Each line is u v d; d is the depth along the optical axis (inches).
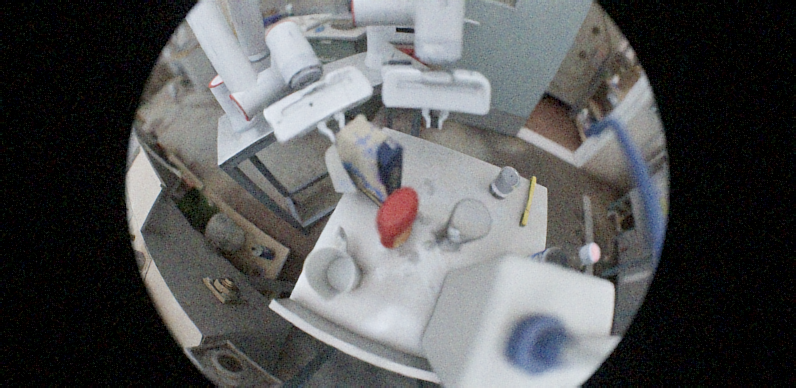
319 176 54.64
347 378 33.23
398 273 15.90
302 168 62.13
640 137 38.69
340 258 16.04
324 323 12.41
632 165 2.99
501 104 61.36
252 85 12.37
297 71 11.17
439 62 10.74
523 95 55.10
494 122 69.32
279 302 11.66
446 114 14.12
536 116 82.67
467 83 11.67
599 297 5.68
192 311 8.42
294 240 50.53
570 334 3.26
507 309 6.02
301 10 54.39
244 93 12.14
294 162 63.22
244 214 52.97
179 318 7.12
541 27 33.71
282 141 11.95
